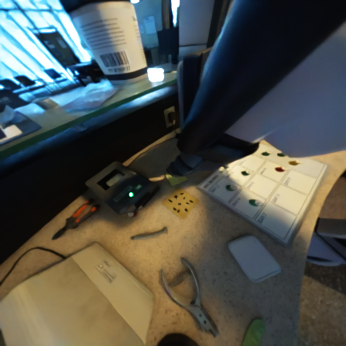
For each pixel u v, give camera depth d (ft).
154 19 12.064
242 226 0.896
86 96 0.664
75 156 0.956
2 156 0.446
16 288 0.465
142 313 0.574
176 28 0.933
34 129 0.507
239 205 0.978
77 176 1.097
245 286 0.691
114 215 1.081
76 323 0.439
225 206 1.001
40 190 0.893
